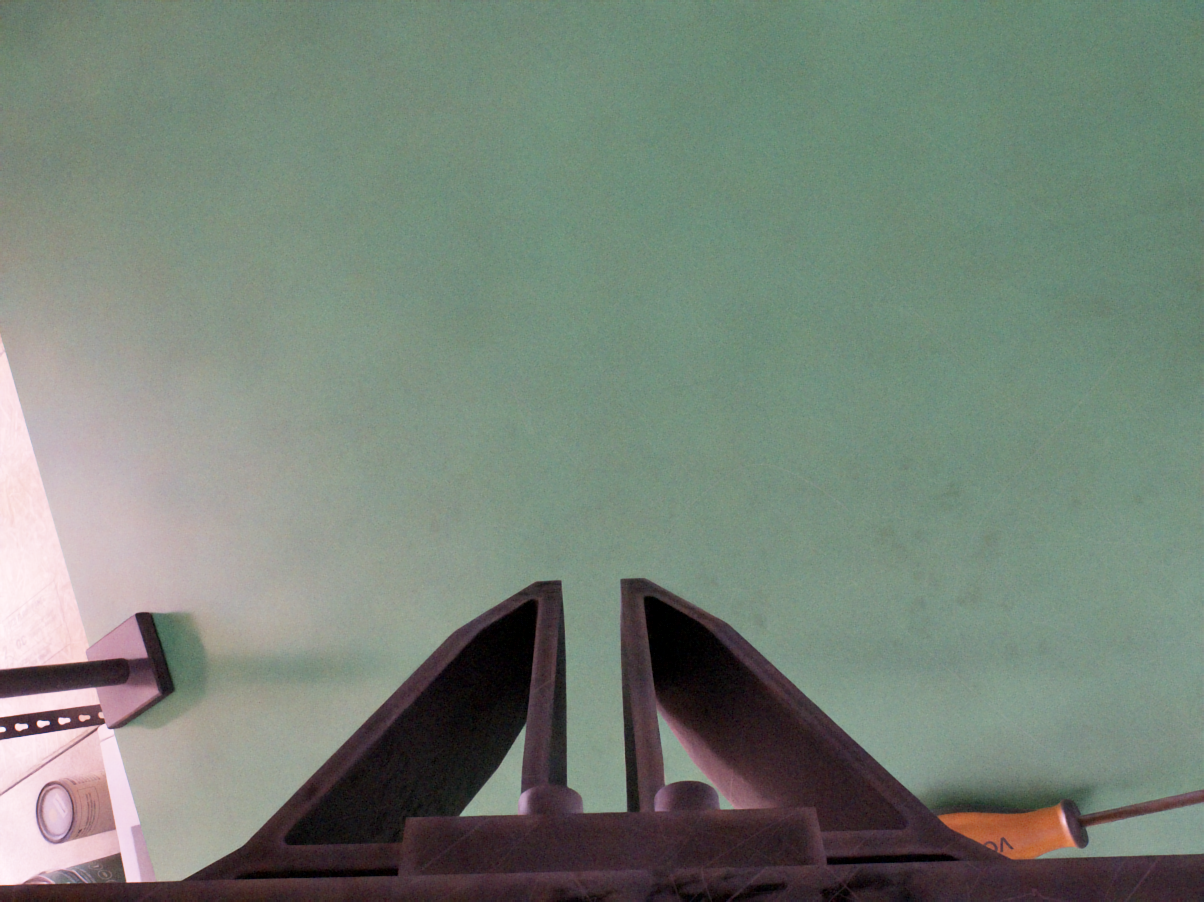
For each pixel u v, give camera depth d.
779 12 0.526
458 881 0.051
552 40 0.592
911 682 0.465
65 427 0.768
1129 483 0.431
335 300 0.652
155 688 0.678
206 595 0.681
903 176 0.488
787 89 0.520
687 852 0.055
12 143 0.835
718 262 0.529
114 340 0.751
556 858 0.055
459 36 0.625
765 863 0.055
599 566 0.545
